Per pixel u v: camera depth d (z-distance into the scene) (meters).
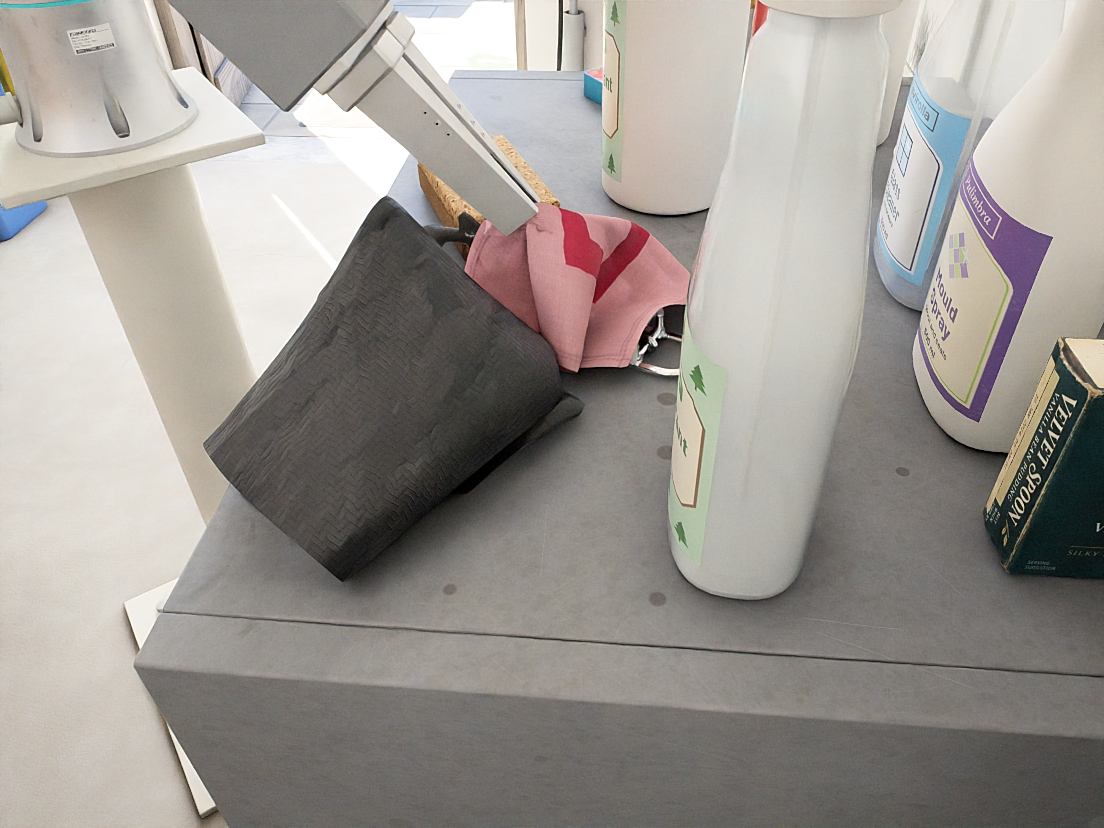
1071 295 0.326
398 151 2.716
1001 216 0.332
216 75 2.749
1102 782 0.299
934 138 0.418
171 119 0.789
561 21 2.057
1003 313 0.342
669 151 0.527
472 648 0.312
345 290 0.346
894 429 0.398
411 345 0.341
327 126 2.874
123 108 0.756
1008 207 0.328
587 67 2.397
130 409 1.767
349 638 0.316
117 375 1.855
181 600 0.330
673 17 0.477
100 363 1.889
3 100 0.754
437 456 0.336
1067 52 0.300
